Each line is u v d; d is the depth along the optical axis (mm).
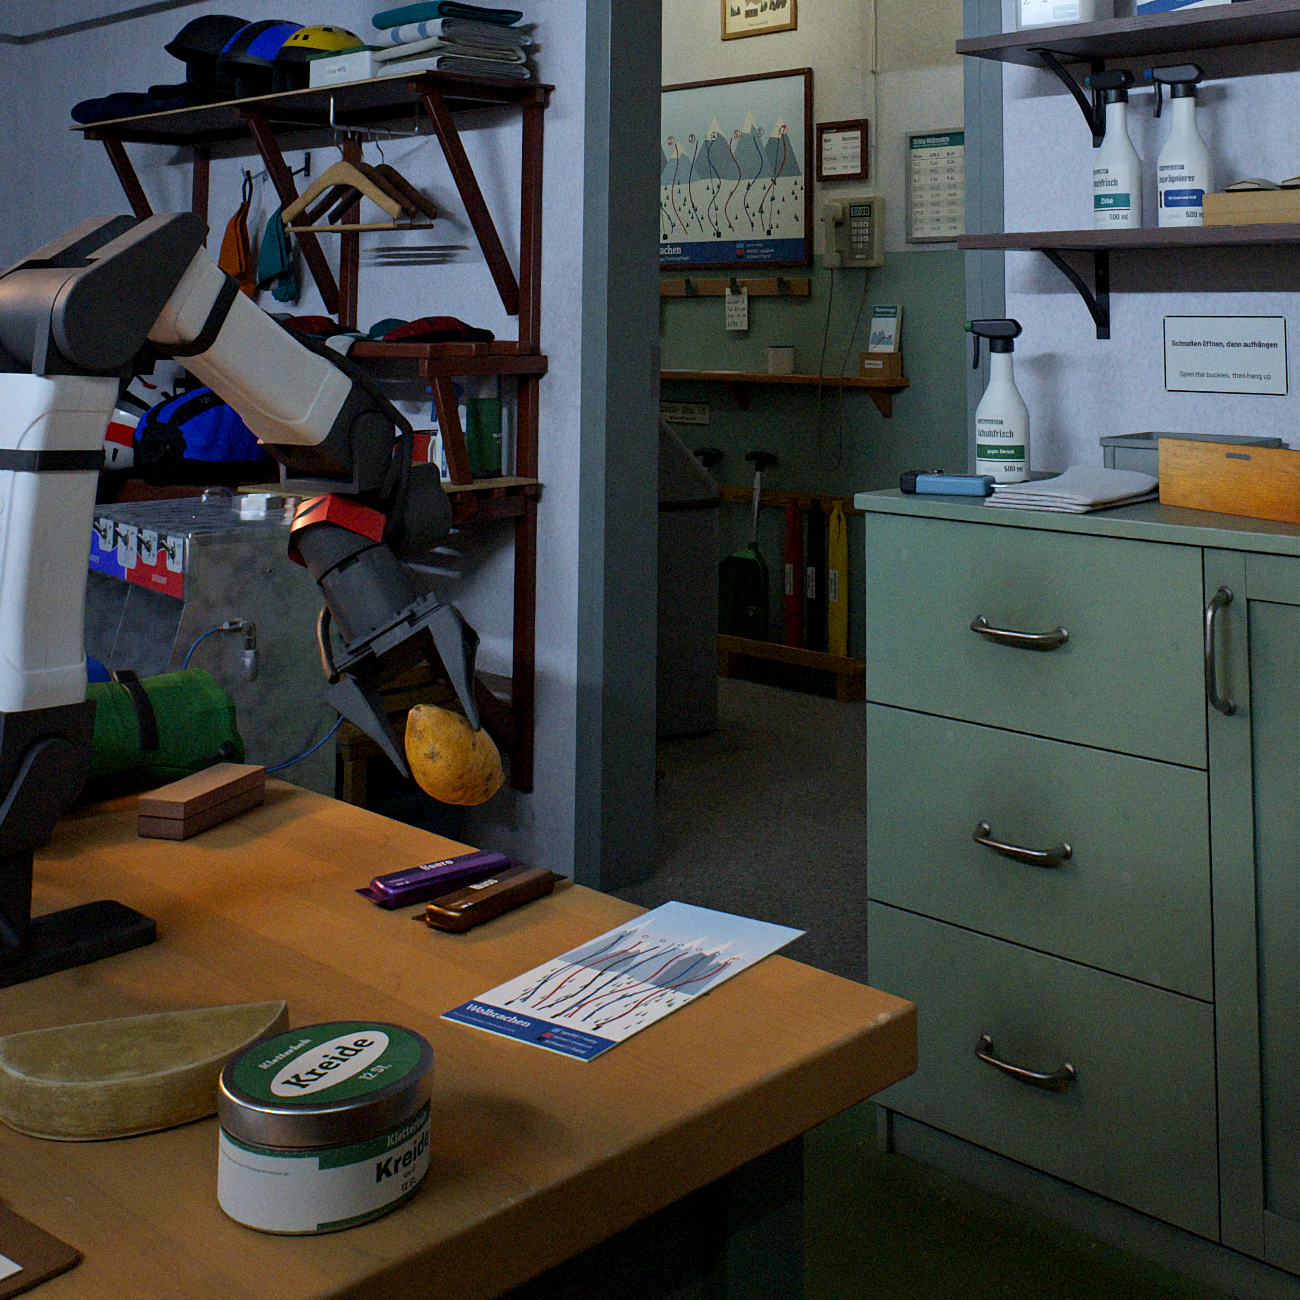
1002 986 2182
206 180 4584
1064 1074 2095
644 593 3468
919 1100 2255
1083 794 2125
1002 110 2825
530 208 3607
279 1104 718
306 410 1197
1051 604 2179
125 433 3721
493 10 3563
